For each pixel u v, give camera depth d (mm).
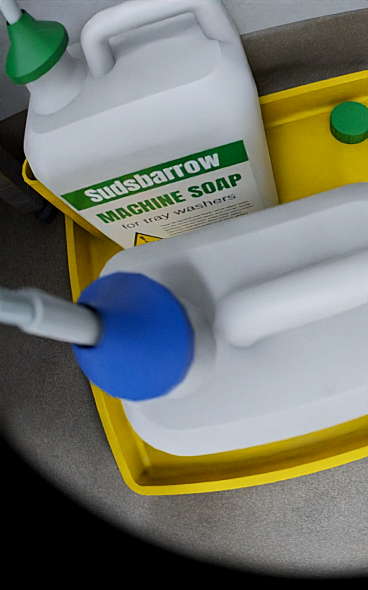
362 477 310
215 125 250
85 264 381
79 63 240
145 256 181
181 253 180
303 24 493
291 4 462
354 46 558
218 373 151
